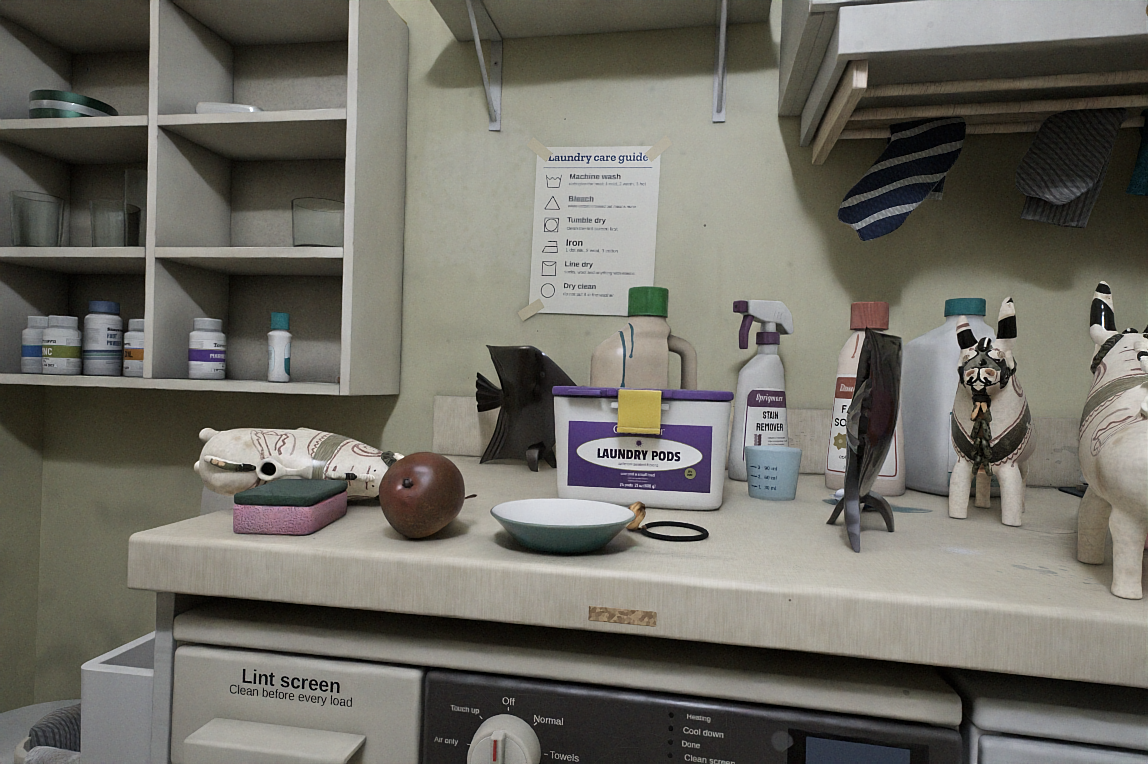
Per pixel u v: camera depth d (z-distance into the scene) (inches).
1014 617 17.26
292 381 48.51
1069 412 40.00
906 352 36.99
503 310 46.01
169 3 43.41
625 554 20.95
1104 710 17.92
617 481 28.78
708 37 43.62
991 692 18.67
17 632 50.99
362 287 41.48
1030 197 36.47
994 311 40.69
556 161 45.24
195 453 50.10
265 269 46.06
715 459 28.23
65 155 49.50
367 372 42.43
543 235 45.39
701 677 19.50
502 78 46.02
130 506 51.04
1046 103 33.05
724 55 43.25
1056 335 40.12
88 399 51.68
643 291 37.74
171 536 21.69
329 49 48.00
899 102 40.31
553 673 20.26
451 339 46.65
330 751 20.31
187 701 22.32
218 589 21.20
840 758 18.73
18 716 46.87
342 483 25.08
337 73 47.90
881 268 41.79
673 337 38.65
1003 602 17.48
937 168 36.24
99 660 24.65
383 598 20.25
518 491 32.08
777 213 42.86
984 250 40.79
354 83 40.25
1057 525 28.06
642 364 36.98
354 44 40.24
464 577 19.80
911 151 36.40
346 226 40.34
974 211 40.88
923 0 30.00
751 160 43.15
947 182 41.15
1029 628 17.20
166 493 50.52
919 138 36.31
